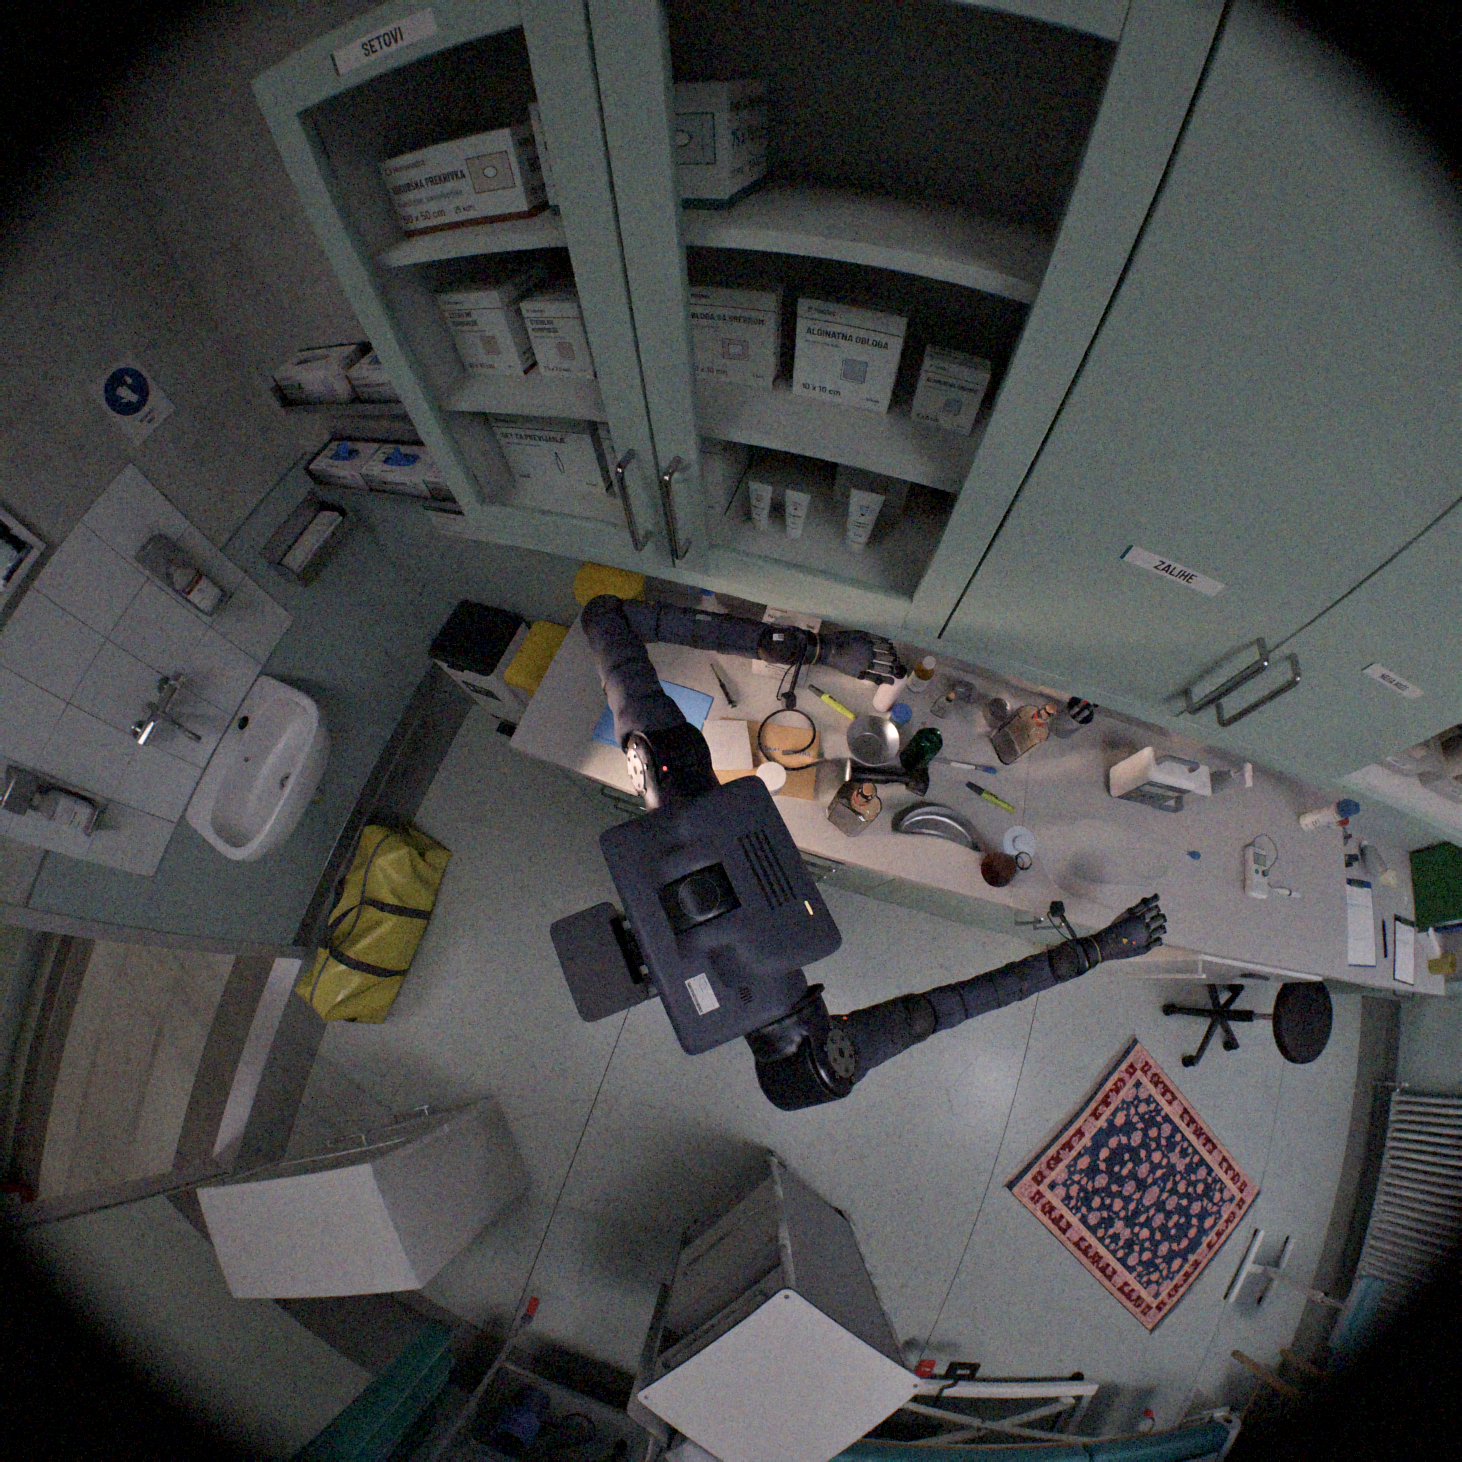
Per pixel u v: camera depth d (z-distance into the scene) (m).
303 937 1.708
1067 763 1.128
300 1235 0.720
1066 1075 1.509
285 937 1.612
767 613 1.165
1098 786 1.099
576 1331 1.119
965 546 0.531
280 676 1.434
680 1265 1.063
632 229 0.329
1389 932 0.955
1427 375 0.159
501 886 1.882
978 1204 1.322
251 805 1.282
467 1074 1.561
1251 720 0.559
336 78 0.200
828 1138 1.475
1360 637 0.365
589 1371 1.036
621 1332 1.127
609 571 1.127
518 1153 1.430
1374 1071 1.240
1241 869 0.982
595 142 0.264
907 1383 0.555
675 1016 0.513
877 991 1.701
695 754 0.701
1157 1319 0.956
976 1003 0.772
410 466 1.066
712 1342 0.626
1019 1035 1.595
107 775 0.870
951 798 1.102
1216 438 0.306
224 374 0.907
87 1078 1.274
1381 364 0.179
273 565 1.267
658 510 0.647
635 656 0.806
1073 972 0.766
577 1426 0.739
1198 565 0.415
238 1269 0.629
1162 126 0.150
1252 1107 1.320
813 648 0.896
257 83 0.185
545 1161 1.431
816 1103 0.511
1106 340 0.289
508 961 1.756
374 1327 0.918
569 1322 1.136
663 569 0.765
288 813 1.186
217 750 1.228
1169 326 0.256
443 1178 1.034
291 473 1.246
